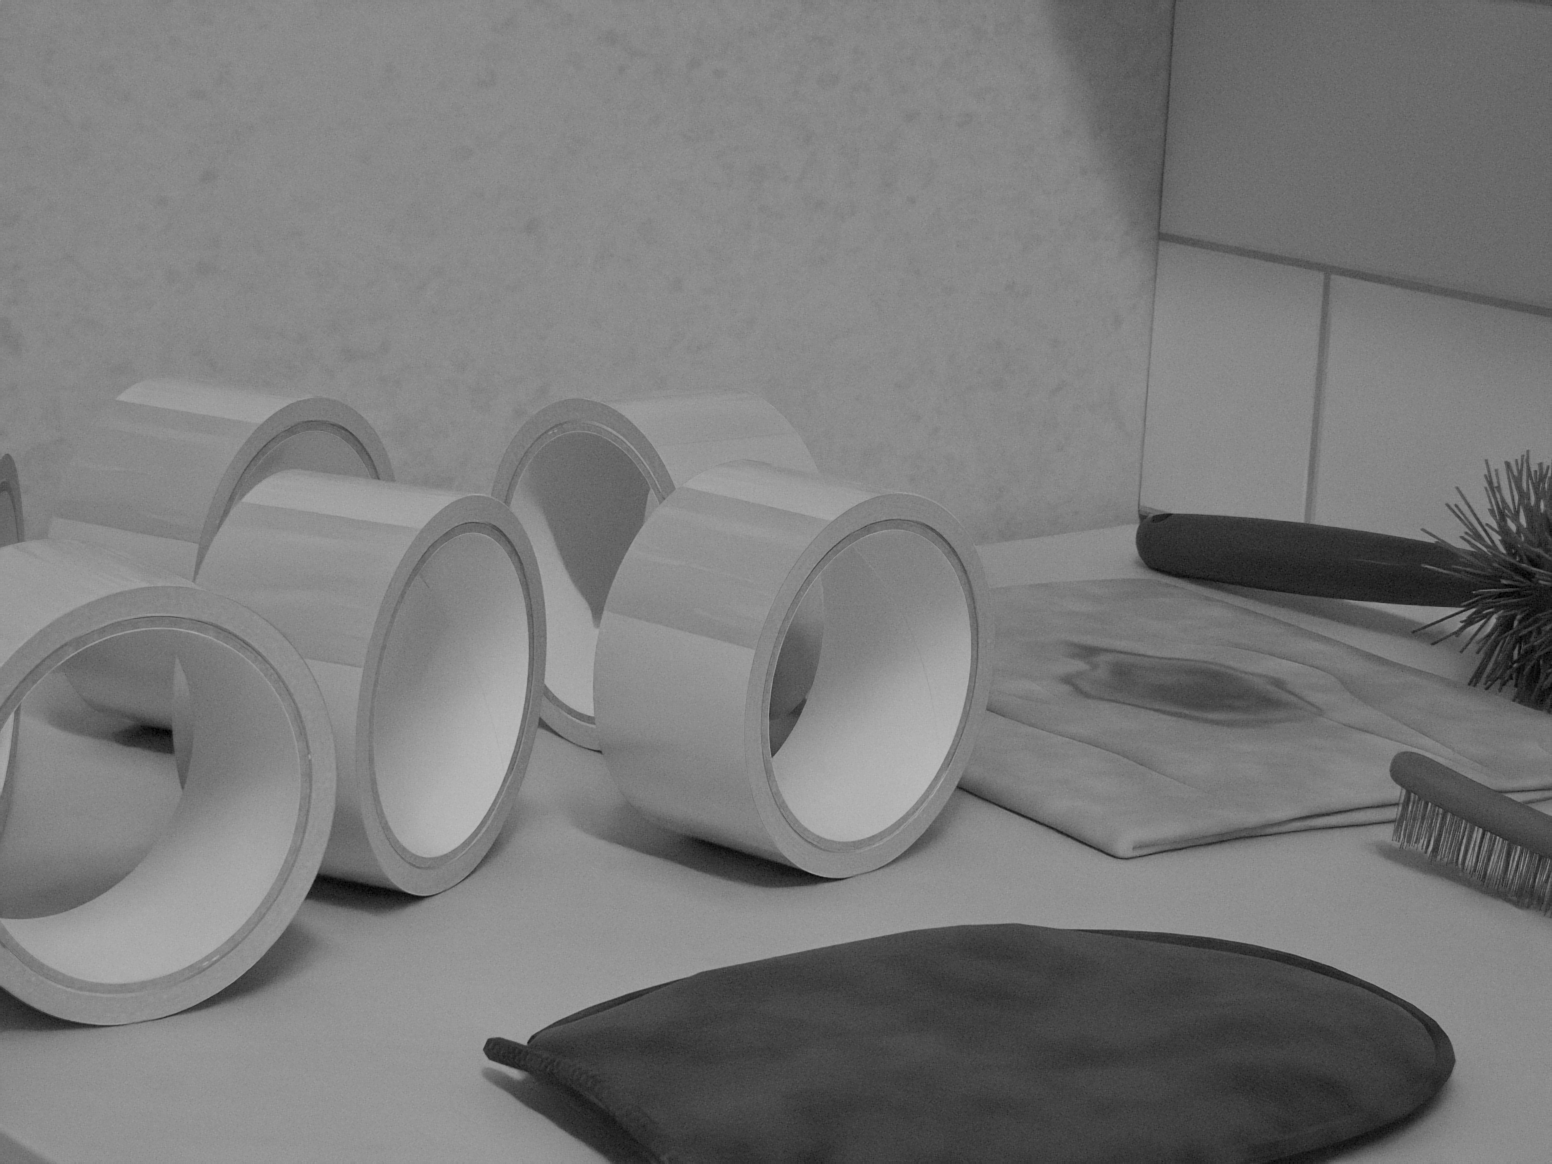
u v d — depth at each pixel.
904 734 0.969
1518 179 1.245
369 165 1.137
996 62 1.299
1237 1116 0.754
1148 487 1.385
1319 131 1.306
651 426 1.010
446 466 1.179
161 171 1.090
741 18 1.221
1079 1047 0.788
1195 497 1.368
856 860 0.939
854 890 0.929
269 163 1.114
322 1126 0.756
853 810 0.956
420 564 0.877
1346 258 1.304
